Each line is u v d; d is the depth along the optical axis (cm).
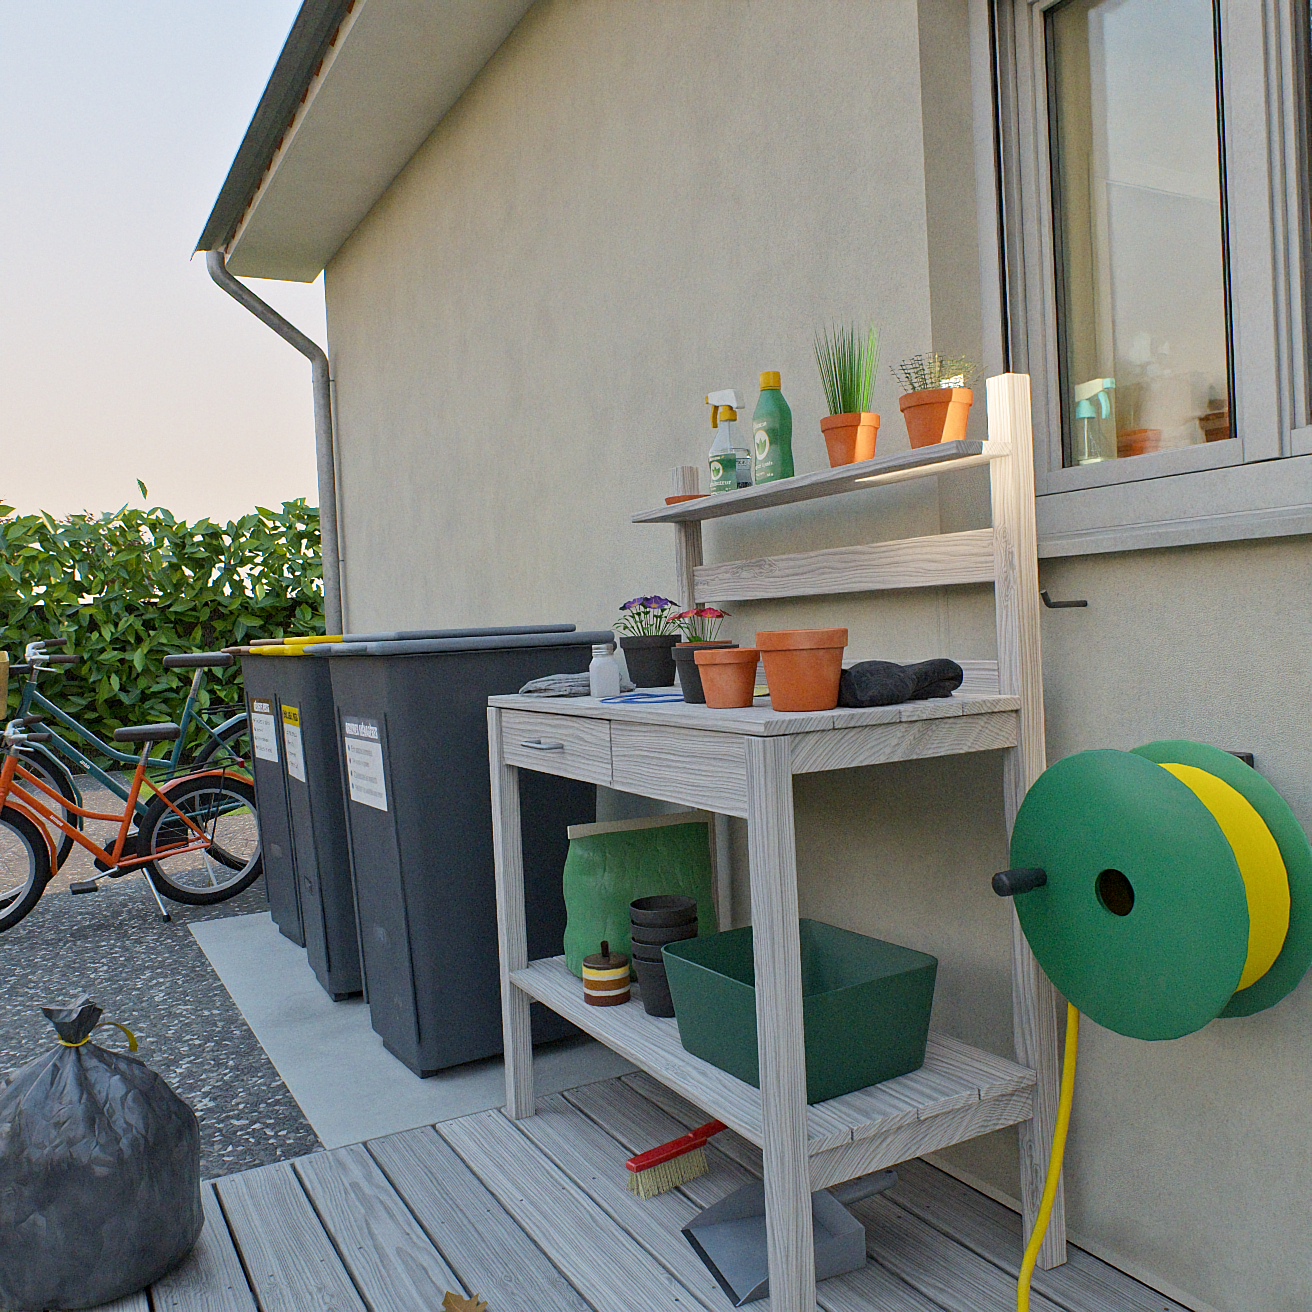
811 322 226.0
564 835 268.0
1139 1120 167.7
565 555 332.1
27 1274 168.5
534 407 346.2
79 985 345.1
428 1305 171.1
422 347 435.5
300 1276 180.5
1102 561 168.5
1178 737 158.8
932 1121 163.5
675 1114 233.6
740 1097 166.9
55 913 441.8
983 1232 183.8
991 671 175.7
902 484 205.3
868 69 207.8
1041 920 155.8
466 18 338.7
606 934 220.9
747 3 239.6
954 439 175.5
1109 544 161.8
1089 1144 175.9
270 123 423.9
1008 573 171.7
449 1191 205.7
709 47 252.9
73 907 450.6
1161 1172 164.8
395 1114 240.0
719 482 227.7
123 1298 176.8
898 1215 190.3
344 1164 218.2
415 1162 217.7
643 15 277.5
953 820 198.3
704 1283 173.4
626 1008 208.0
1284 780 145.8
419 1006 252.6
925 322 198.2
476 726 255.5
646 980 202.0
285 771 338.9
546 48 326.3
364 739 263.6
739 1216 191.1
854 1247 174.4
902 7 199.3
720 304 254.2
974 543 179.9
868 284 210.7
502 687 258.4
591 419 313.0
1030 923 157.6
